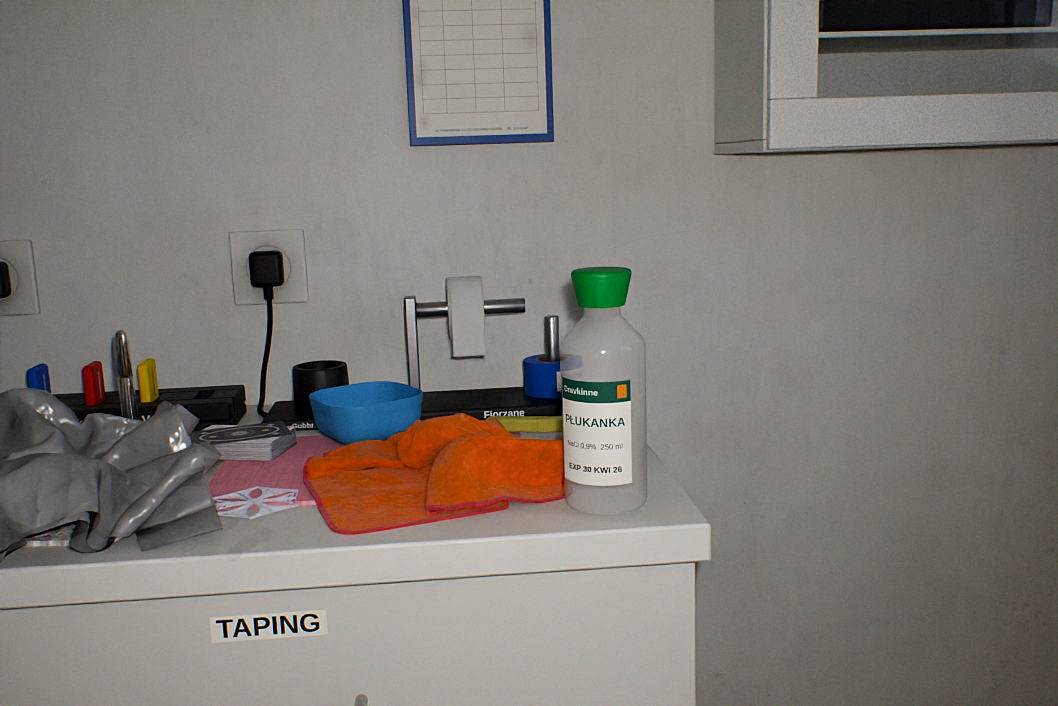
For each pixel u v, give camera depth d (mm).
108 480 749
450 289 1055
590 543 733
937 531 1286
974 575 1302
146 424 870
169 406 936
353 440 939
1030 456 1279
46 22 1081
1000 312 1240
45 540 739
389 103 1129
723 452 1240
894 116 985
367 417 933
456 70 1118
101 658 735
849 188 1194
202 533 736
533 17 1116
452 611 754
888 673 1316
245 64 1107
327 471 862
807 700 1313
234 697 750
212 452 798
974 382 1253
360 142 1133
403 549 720
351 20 1109
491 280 1175
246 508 790
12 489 693
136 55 1095
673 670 779
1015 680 1335
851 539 1277
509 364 1195
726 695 1301
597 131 1155
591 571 758
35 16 1079
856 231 1205
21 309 1124
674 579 765
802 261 1205
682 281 1196
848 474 1260
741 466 1245
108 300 1140
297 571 716
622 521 749
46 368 1066
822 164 1186
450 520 764
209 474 903
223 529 761
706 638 1283
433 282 1169
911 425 1256
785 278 1207
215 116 1114
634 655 774
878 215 1203
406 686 761
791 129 978
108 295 1139
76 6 1081
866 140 987
